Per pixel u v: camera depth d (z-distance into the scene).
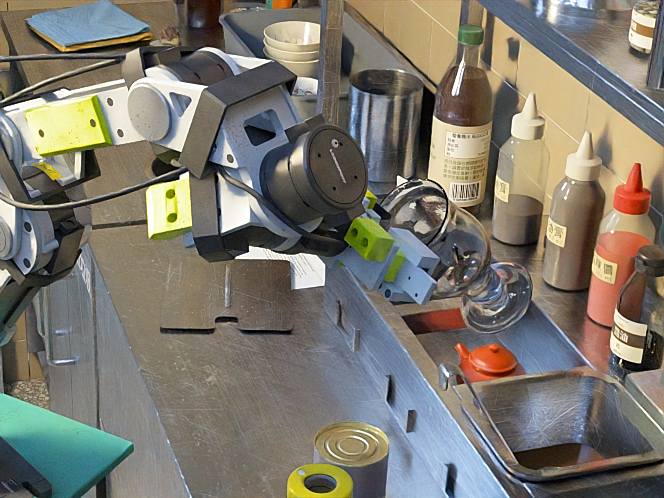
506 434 1.517
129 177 2.132
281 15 2.530
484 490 1.390
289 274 1.882
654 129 1.170
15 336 3.110
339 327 1.748
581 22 1.333
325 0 1.962
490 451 1.402
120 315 1.783
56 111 1.094
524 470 1.368
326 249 1.083
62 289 2.419
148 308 1.801
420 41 2.337
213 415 1.603
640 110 1.187
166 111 1.014
